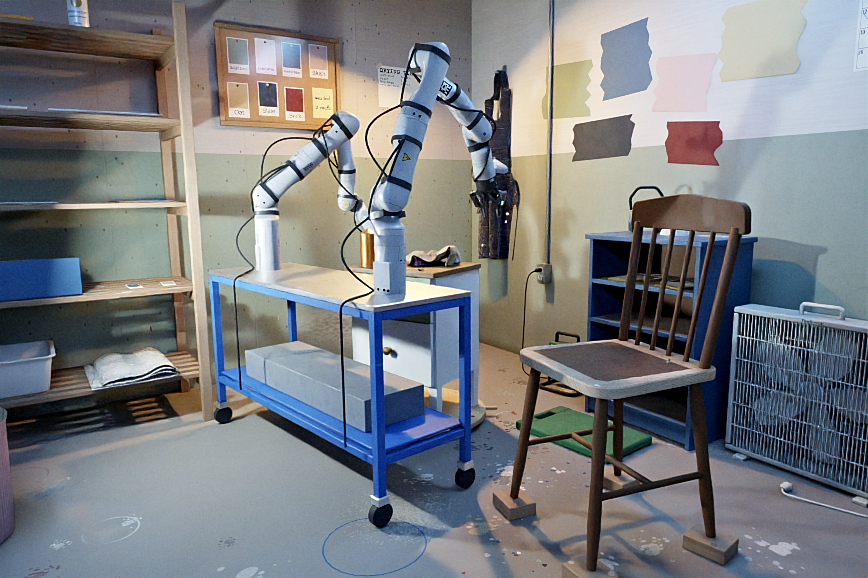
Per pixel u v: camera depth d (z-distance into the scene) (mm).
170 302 2881
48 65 2503
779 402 2084
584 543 1645
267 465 2133
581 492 1923
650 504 1846
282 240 3143
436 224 3654
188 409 2694
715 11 2368
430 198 3607
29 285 2237
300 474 2062
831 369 1936
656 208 1747
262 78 2973
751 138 2300
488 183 2124
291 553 1611
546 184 3194
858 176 2018
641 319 1776
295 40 3038
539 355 1680
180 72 2327
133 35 2262
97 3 2569
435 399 2314
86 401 2738
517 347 3550
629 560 1567
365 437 1803
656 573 1513
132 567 1556
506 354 3556
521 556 1589
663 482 1529
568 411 2530
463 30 3584
